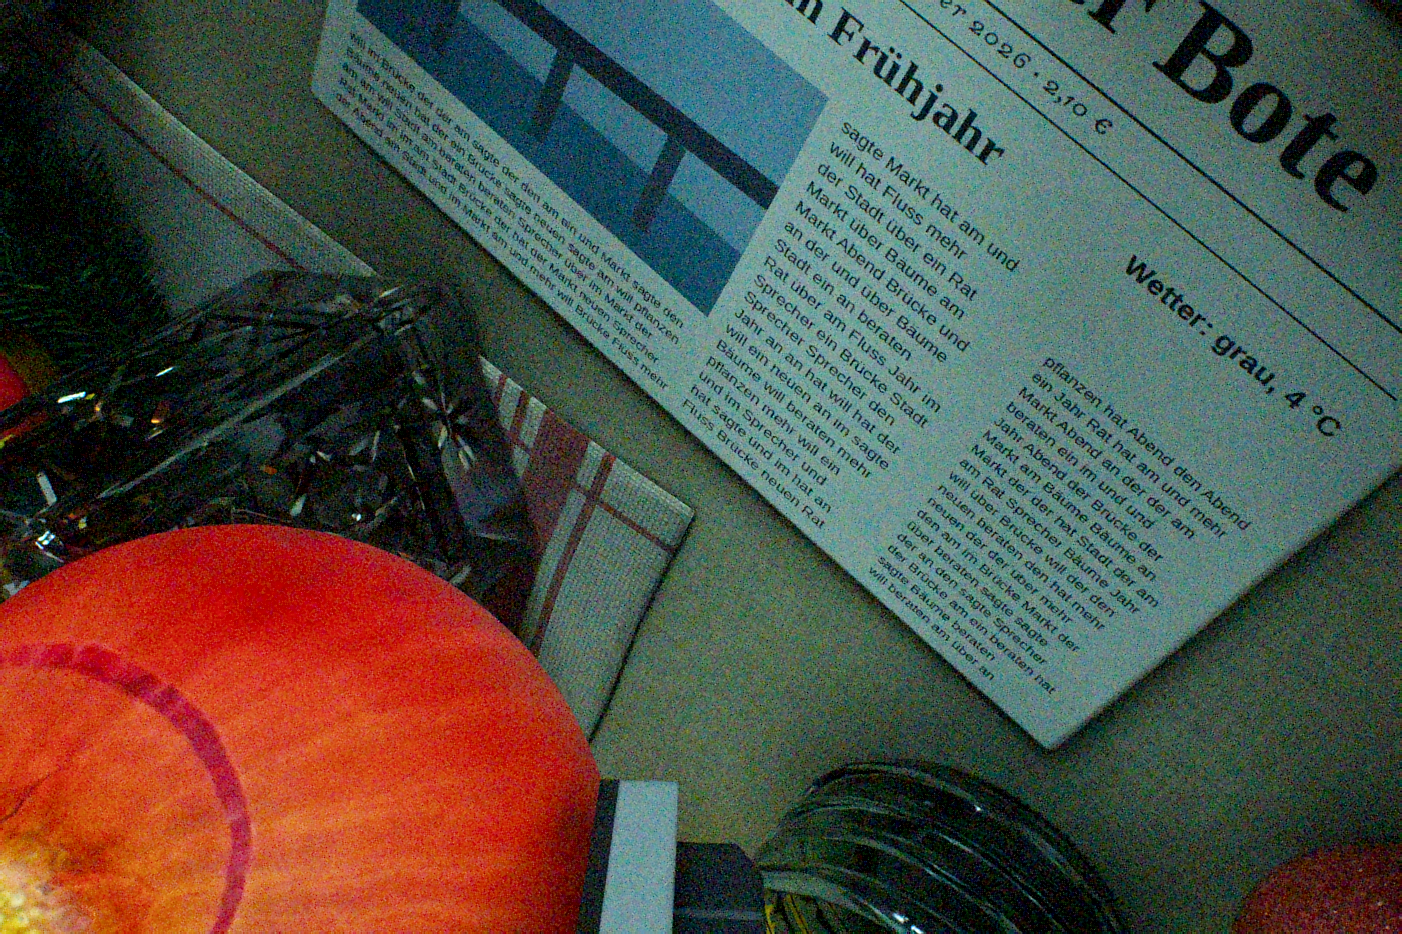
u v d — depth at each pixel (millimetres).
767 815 508
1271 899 339
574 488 477
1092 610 369
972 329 349
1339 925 323
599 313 421
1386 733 346
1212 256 305
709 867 121
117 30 504
